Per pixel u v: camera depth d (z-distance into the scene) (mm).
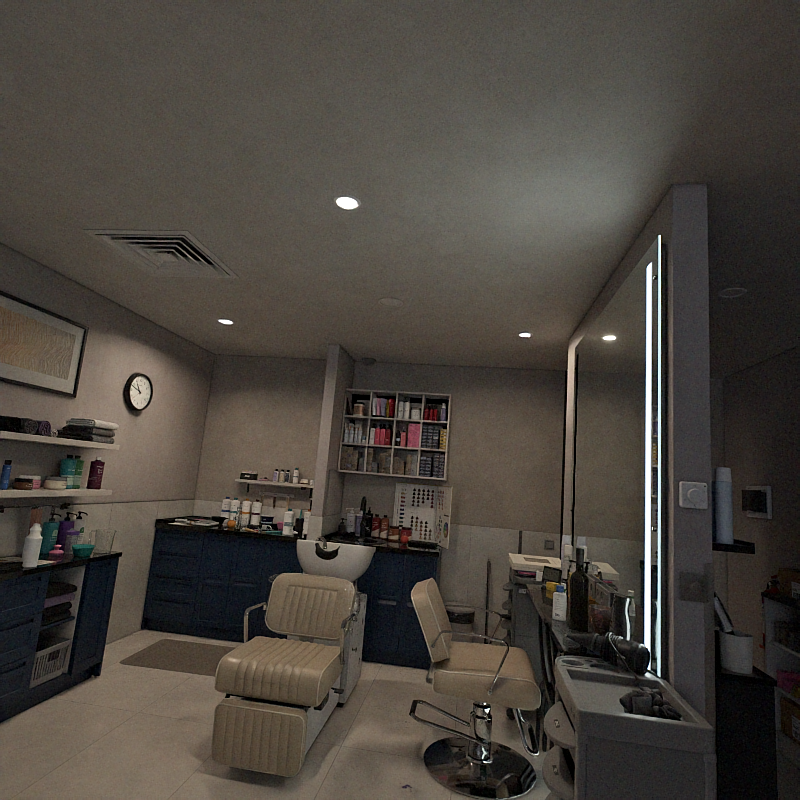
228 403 5207
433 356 4662
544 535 4560
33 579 2805
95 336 3653
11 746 2487
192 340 4813
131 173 2086
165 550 4417
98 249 2879
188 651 3920
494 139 1703
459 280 2893
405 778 2493
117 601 4034
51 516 3348
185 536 4413
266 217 2356
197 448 5091
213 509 5031
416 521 4696
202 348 5075
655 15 1223
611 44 1311
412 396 4843
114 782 2276
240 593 4270
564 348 4062
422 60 1409
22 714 2796
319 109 1631
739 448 4227
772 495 3727
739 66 1345
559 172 1849
